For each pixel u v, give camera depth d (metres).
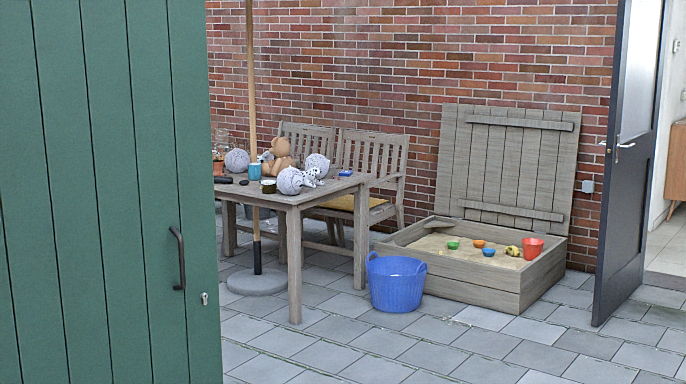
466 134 5.119
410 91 5.397
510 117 4.922
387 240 4.780
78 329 1.715
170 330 1.881
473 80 5.088
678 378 3.476
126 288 1.778
